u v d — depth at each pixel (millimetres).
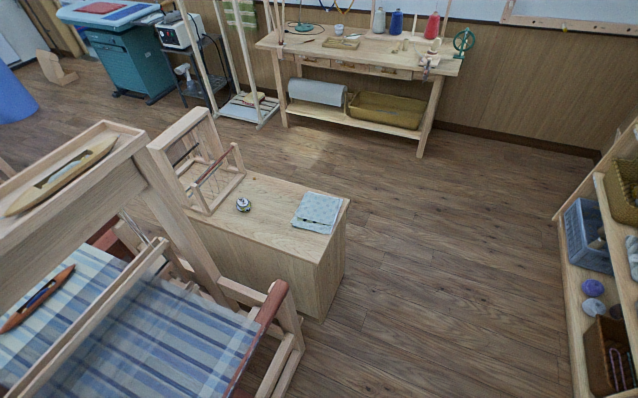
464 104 2592
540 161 2485
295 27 2520
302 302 1560
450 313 1691
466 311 1694
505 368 1498
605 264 1656
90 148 698
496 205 2195
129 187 797
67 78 3804
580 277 1694
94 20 2780
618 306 1512
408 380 1482
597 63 2046
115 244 1463
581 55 2051
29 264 631
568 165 2439
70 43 4229
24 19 4077
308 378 1507
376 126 2574
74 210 684
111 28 2769
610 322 1398
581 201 1868
